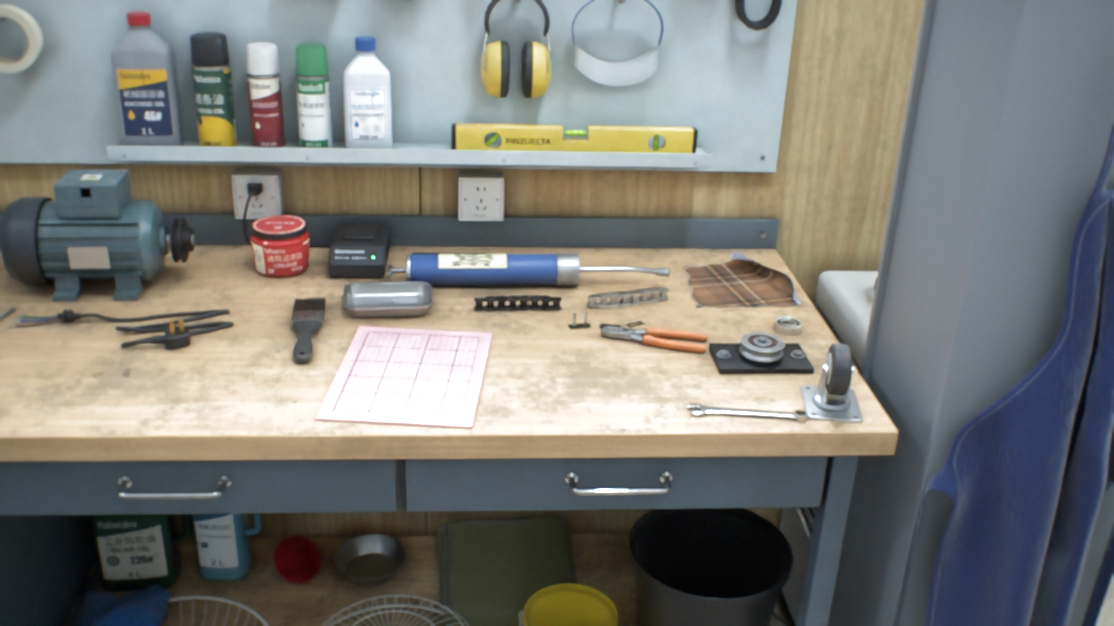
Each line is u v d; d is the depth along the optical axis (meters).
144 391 1.588
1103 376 1.429
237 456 1.502
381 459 1.573
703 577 2.042
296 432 1.502
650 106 2.052
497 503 1.619
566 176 2.122
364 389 1.612
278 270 1.965
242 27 1.937
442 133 2.046
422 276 1.935
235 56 1.958
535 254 1.971
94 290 1.899
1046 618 1.575
